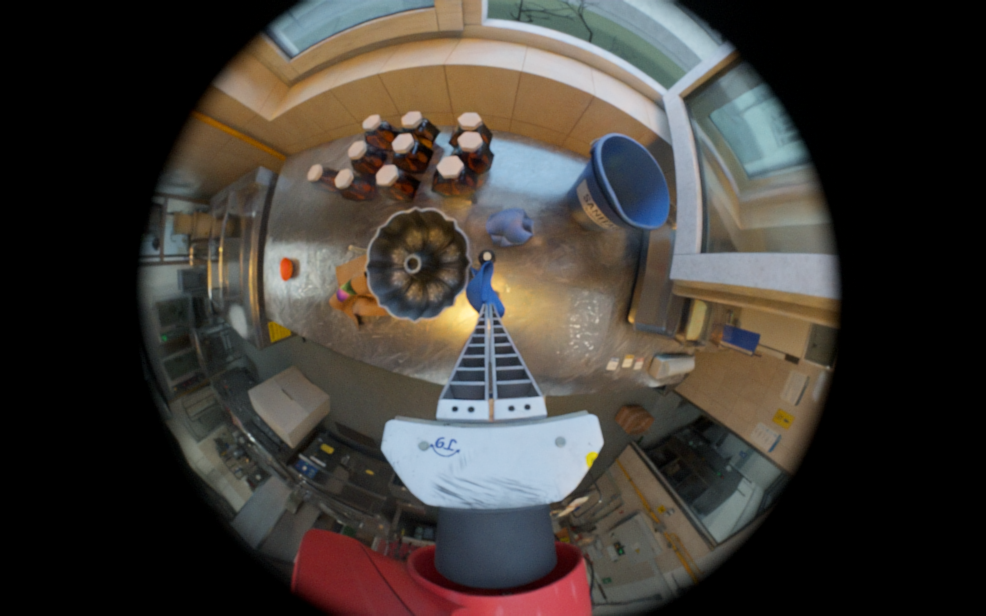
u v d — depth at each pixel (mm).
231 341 1282
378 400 1464
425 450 64
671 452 1610
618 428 1695
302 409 1045
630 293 483
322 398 1355
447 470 56
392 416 1502
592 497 1776
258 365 1382
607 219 309
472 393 111
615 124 286
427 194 418
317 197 388
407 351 487
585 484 2001
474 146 289
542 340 495
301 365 1386
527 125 419
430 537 1943
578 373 521
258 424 796
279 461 650
